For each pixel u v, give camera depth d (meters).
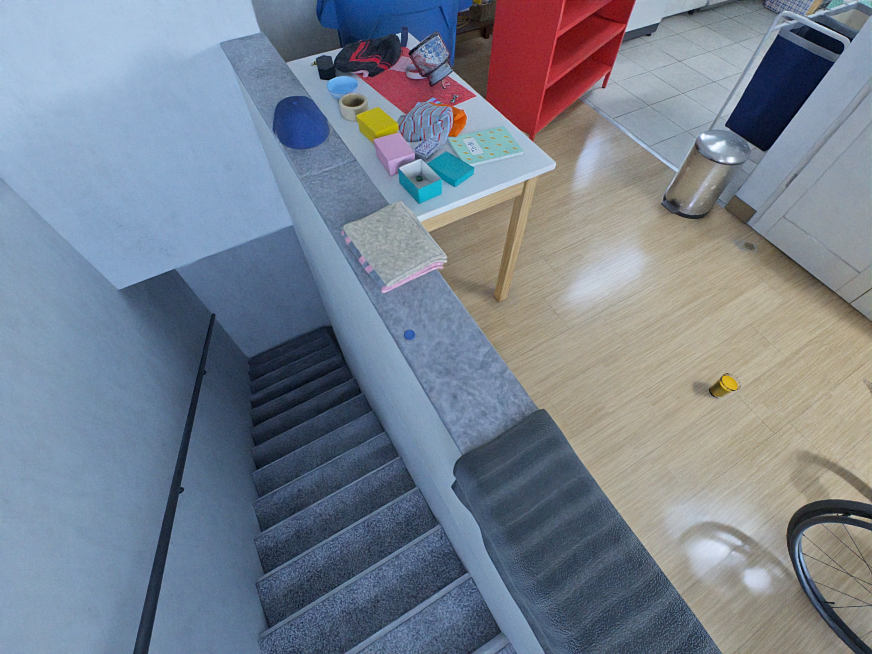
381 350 1.239
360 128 1.339
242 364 4.381
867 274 1.790
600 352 1.769
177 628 1.322
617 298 1.919
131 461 1.522
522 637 1.191
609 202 2.259
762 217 2.083
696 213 2.165
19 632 0.824
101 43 1.389
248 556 2.161
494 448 0.745
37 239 1.584
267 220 2.270
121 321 1.991
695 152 1.983
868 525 1.023
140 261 2.071
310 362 4.340
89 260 1.934
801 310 1.891
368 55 1.568
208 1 1.450
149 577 1.309
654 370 1.725
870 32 1.484
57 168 1.595
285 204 2.199
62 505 1.099
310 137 1.187
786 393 1.673
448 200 1.185
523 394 0.810
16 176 1.545
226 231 2.193
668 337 1.810
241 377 4.038
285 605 2.030
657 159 2.460
